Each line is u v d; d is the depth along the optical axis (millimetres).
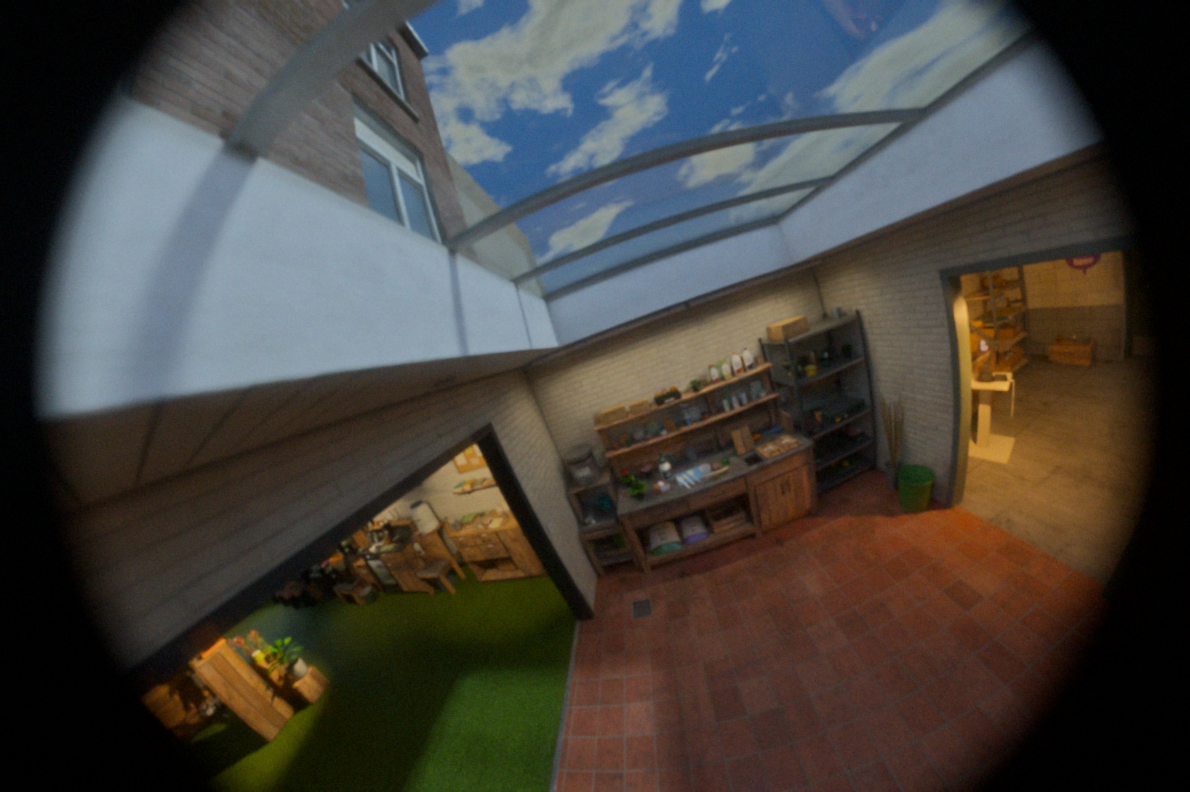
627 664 1521
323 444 689
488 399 1940
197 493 304
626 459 2874
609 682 1411
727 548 2300
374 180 1518
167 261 120
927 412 1479
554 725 1170
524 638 1988
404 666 1768
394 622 2407
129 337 88
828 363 2170
